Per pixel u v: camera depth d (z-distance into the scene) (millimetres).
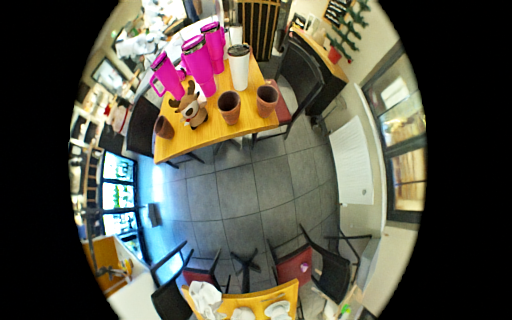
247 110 385
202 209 1002
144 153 445
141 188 980
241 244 940
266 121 377
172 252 575
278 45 1429
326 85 660
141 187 983
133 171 908
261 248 932
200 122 350
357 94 437
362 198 479
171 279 308
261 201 1037
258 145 1147
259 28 826
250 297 237
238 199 1037
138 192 957
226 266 869
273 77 1374
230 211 1011
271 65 1447
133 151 329
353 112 573
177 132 367
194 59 203
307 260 495
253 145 992
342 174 853
